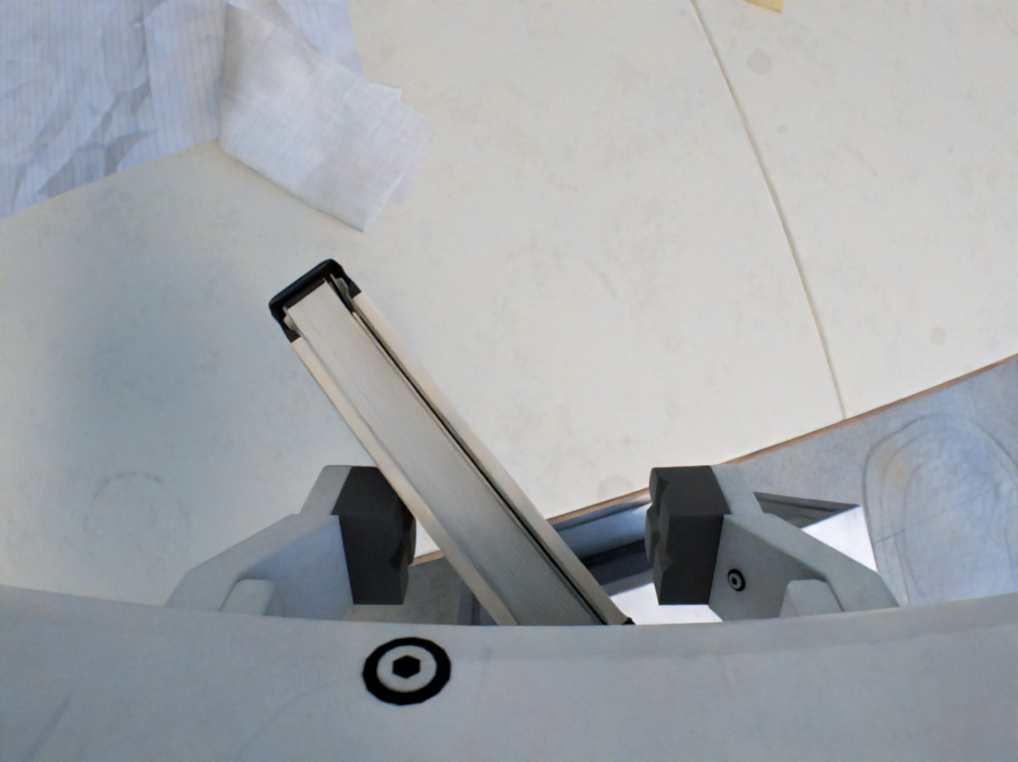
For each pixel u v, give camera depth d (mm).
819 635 61
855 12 448
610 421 404
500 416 402
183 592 79
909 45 447
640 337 411
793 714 52
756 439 406
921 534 1306
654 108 430
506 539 100
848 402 411
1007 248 430
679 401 407
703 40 438
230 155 415
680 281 416
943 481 1321
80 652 58
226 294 404
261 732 52
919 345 418
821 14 446
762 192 426
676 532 98
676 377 409
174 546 385
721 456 404
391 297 408
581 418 404
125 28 424
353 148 411
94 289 401
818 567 81
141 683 56
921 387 415
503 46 431
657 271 416
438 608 1255
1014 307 425
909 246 426
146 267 404
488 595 96
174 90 419
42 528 382
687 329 413
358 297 111
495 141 422
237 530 388
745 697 54
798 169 429
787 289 418
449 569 1264
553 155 423
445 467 104
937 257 426
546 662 60
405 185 415
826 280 420
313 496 102
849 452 1320
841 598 75
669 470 108
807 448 1318
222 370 399
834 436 1322
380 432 106
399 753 50
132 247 405
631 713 54
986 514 1316
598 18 436
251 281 406
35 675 55
